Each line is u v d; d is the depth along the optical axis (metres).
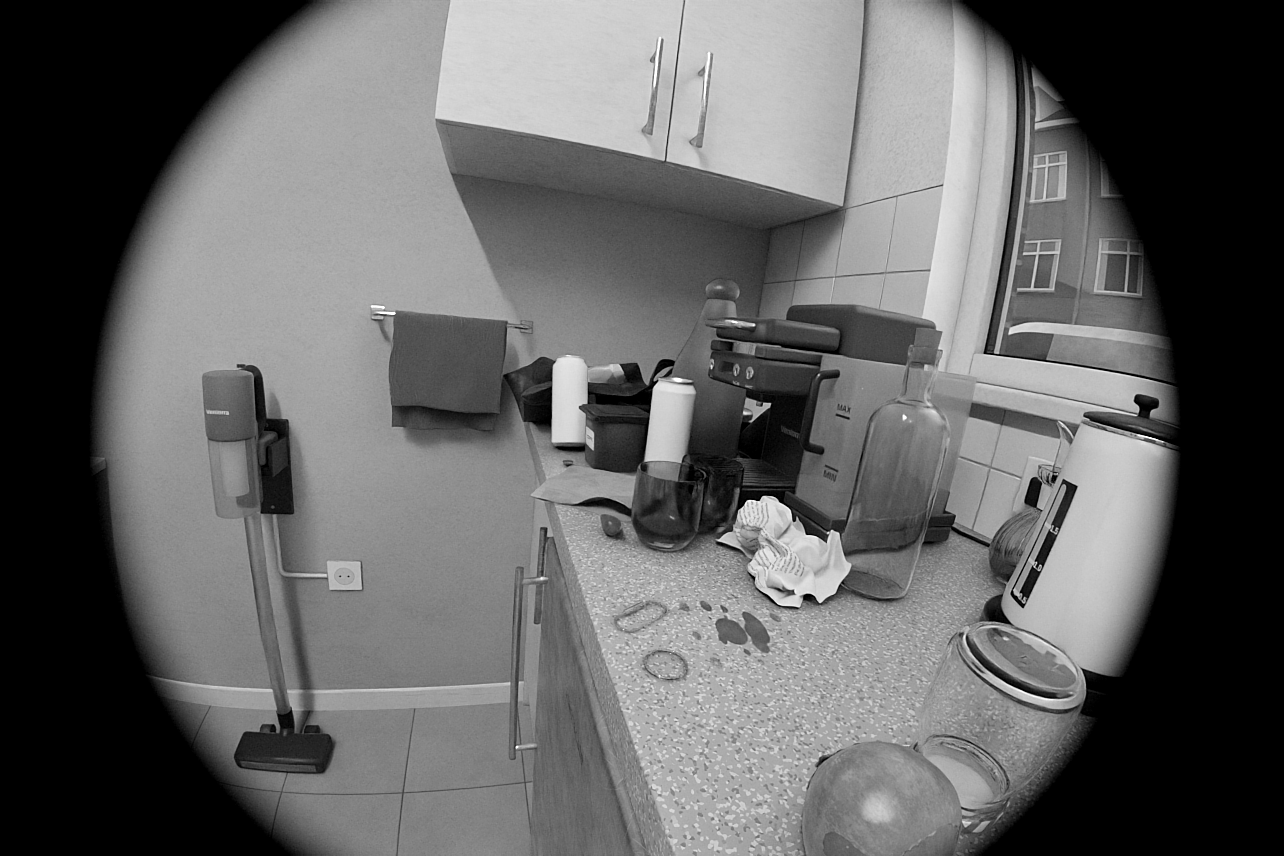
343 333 1.037
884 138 0.868
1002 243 0.745
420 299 1.067
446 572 1.244
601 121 0.781
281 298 0.980
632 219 1.156
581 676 0.411
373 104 0.935
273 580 1.118
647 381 1.271
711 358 0.702
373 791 1.021
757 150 0.868
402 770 1.097
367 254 1.011
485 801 1.055
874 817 0.162
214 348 0.961
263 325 0.982
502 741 1.242
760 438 0.838
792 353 0.577
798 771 0.251
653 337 1.245
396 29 0.903
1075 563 0.317
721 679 0.325
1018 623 0.355
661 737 0.269
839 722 0.291
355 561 1.160
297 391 1.037
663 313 1.237
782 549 0.449
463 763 1.152
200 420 0.985
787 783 0.243
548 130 0.762
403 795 1.030
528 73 0.729
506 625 1.332
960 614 0.436
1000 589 0.494
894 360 0.624
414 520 1.187
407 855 0.882
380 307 1.041
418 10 0.904
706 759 0.256
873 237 0.905
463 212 1.047
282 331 0.997
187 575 1.049
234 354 0.977
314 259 0.981
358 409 1.086
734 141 0.852
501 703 1.379
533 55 0.723
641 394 1.010
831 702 0.309
